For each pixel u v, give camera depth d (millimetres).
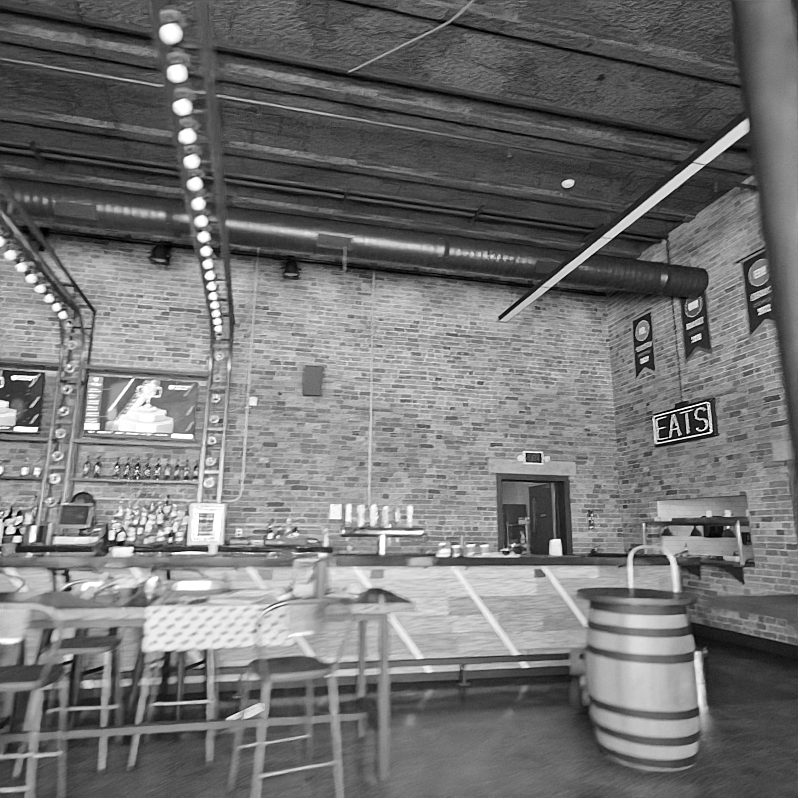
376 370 8853
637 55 5328
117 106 6140
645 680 3368
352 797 2927
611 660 3489
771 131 2466
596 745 3672
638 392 9079
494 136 6538
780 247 2374
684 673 3394
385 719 3190
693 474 7836
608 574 5773
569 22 5055
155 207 6227
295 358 8599
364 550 8247
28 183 5995
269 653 4906
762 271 6931
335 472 8383
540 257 7234
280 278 8805
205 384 8217
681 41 5237
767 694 4868
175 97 3948
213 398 7917
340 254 6817
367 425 8640
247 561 4793
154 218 6235
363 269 9155
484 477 8897
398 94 5920
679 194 7623
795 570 6289
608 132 6449
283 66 5578
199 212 4938
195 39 5182
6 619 2578
